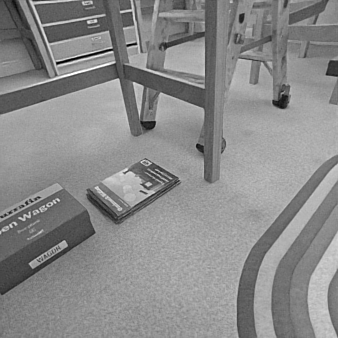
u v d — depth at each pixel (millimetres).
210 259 733
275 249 733
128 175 1016
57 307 664
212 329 591
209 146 889
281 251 727
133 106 1236
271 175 996
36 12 2033
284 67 1311
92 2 2229
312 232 766
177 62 2345
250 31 2808
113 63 1124
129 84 1168
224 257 734
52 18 2109
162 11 1128
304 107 1422
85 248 804
